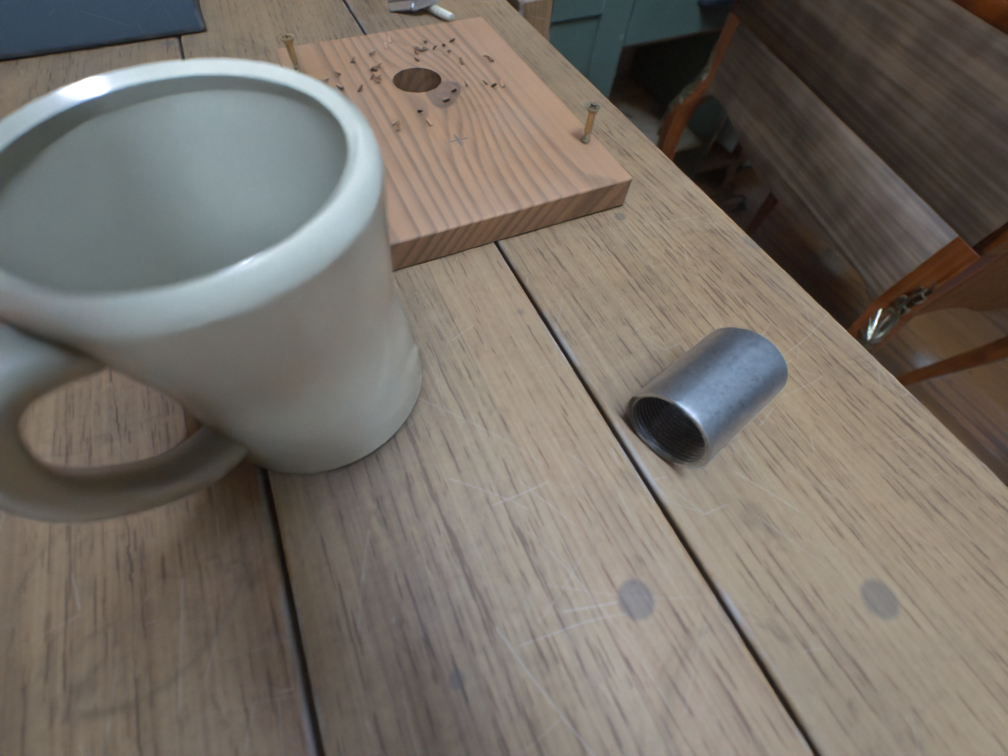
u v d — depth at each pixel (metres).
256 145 0.112
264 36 0.290
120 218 0.106
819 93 0.616
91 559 0.129
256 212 0.127
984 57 0.438
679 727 0.113
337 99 0.091
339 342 0.096
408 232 0.179
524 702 0.115
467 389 0.161
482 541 0.135
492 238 0.197
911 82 0.503
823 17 0.594
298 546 0.132
